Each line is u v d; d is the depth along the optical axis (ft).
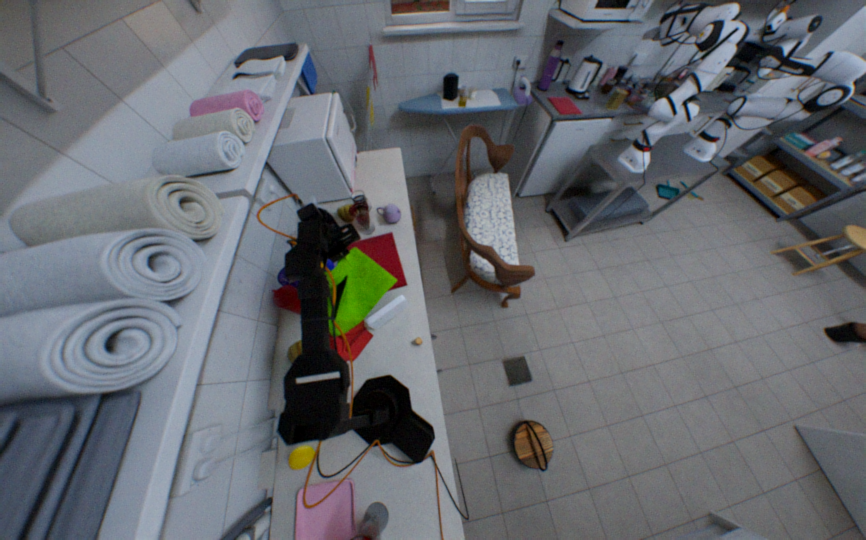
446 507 1.759
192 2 1.833
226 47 2.238
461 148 4.412
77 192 0.806
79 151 1.054
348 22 4.049
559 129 5.129
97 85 1.149
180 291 0.855
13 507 0.410
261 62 2.066
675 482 3.843
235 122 1.362
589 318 5.444
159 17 1.538
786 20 3.154
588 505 3.737
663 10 4.534
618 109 4.952
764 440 4.094
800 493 3.660
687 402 4.486
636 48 5.190
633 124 5.249
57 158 0.971
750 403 4.427
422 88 5.398
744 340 5.089
